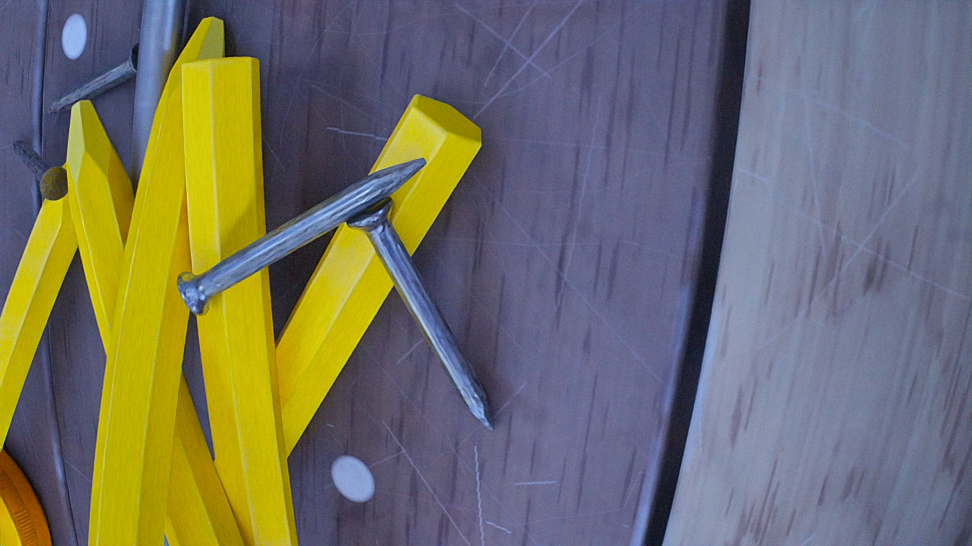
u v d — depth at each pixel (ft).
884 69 0.297
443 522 0.431
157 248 0.379
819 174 0.318
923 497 0.315
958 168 0.290
